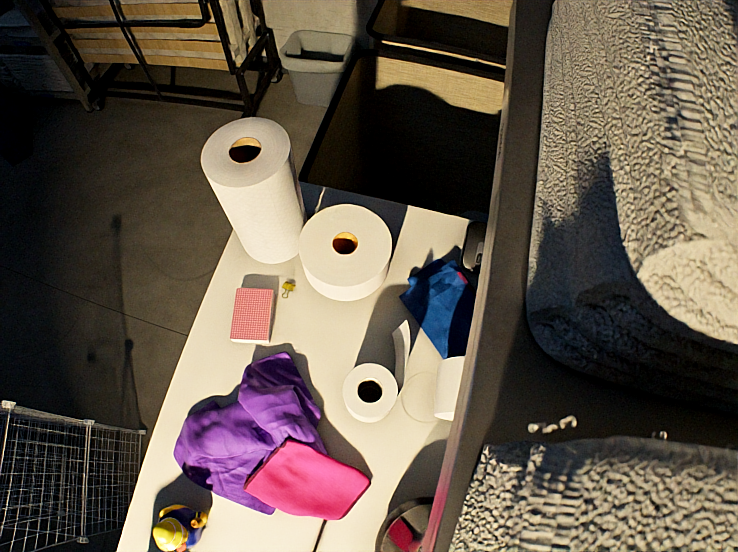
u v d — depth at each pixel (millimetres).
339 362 669
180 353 1586
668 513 92
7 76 2007
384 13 1388
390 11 1475
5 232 1827
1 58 1869
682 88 103
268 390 607
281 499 563
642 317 153
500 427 205
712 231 97
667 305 126
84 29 1628
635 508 93
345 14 1800
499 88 1171
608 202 166
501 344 223
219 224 1825
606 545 90
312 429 603
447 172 1562
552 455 112
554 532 97
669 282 127
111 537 1277
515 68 316
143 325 1631
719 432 197
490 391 213
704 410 203
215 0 1407
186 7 1453
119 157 2002
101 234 1811
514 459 159
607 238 160
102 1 1474
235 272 734
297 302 711
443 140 1428
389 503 579
